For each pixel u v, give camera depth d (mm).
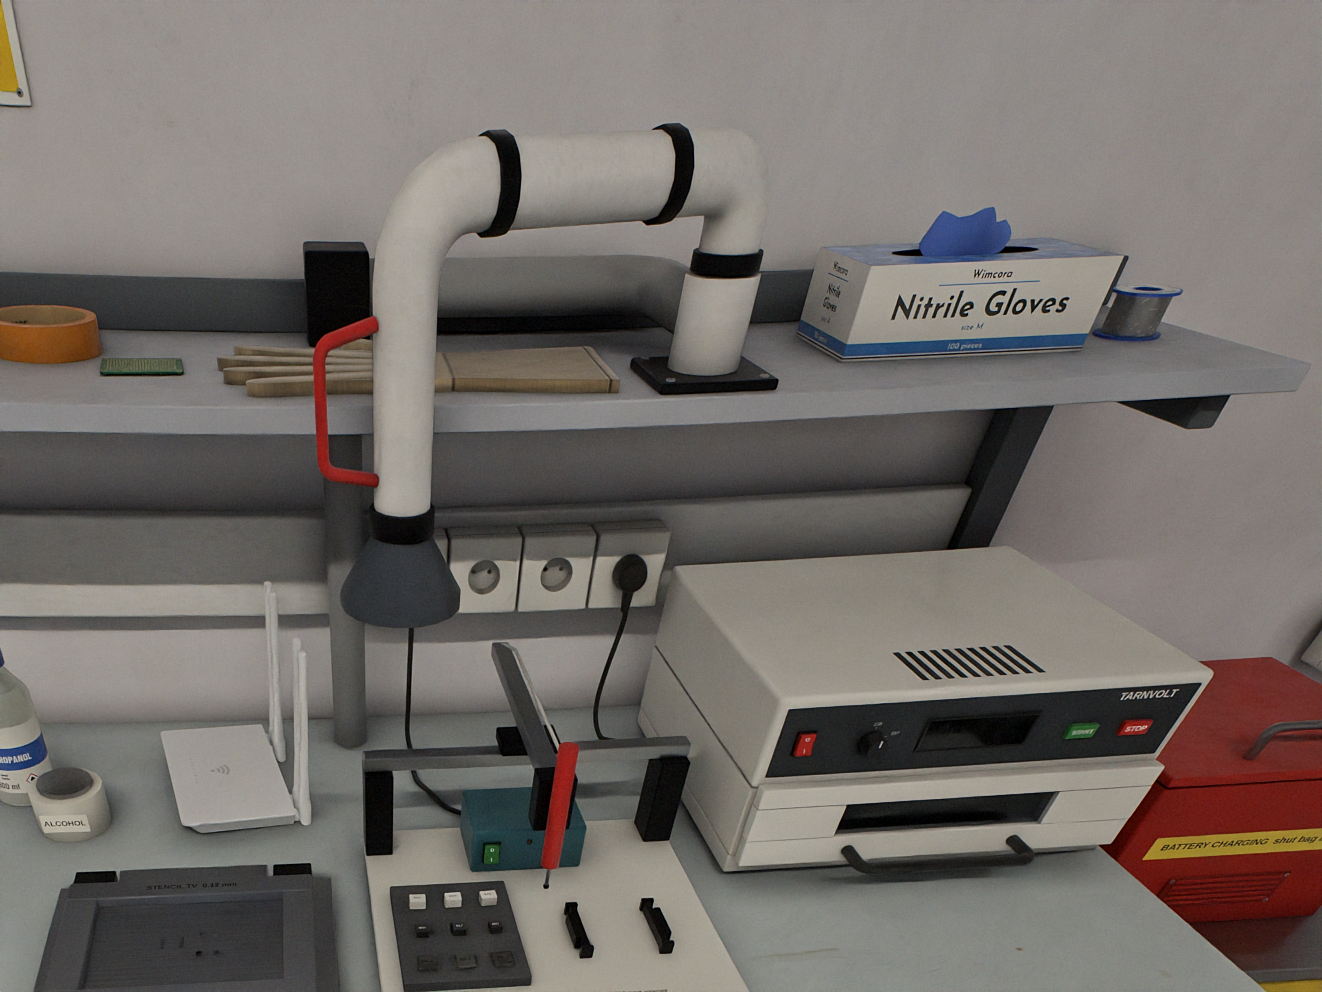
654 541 1098
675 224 975
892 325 874
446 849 1025
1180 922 976
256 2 847
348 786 1158
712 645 1017
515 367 848
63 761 1187
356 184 930
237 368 831
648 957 898
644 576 1101
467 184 666
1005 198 994
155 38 856
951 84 931
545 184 686
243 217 937
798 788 930
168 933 895
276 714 1155
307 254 888
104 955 870
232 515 1077
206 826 1053
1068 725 929
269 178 921
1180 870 1148
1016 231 1013
